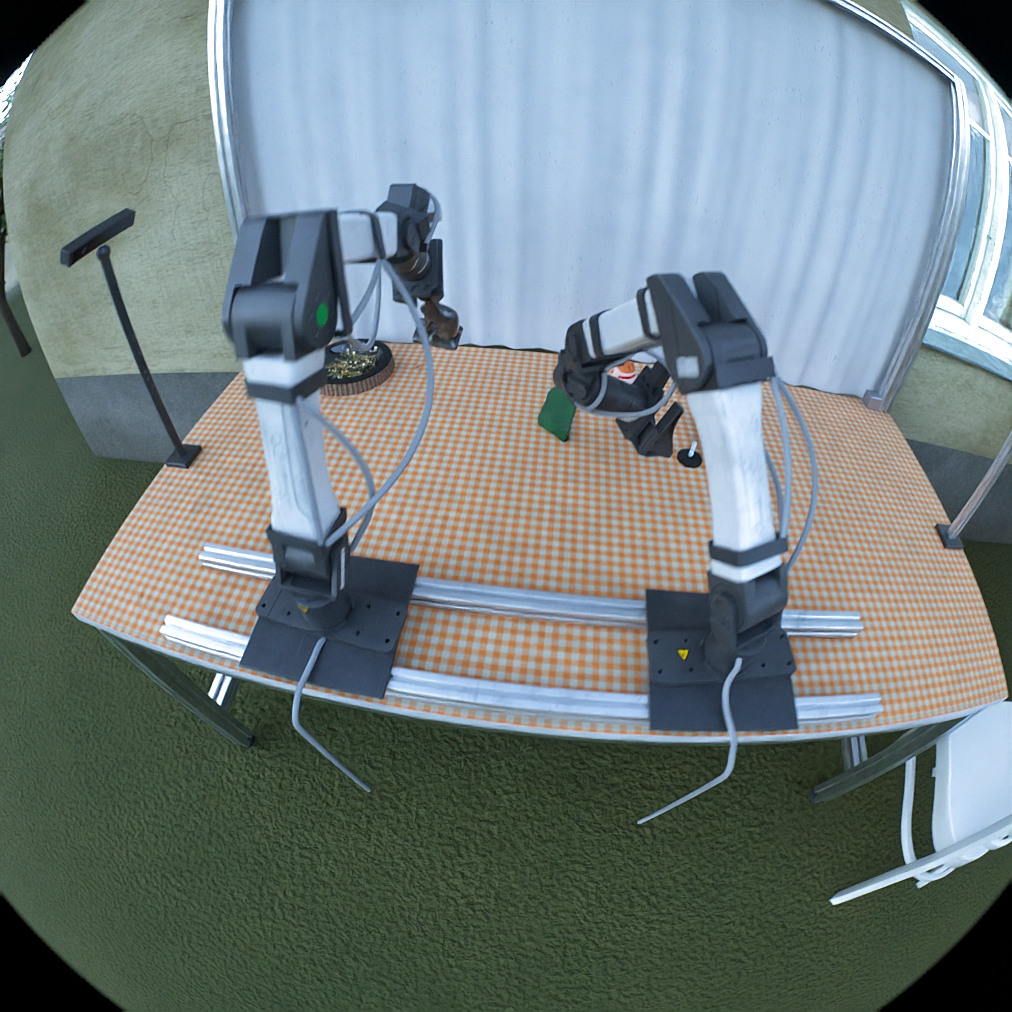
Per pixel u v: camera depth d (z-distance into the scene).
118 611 0.624
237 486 0.820
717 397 0.439
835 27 0.455
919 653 0.581
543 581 0.698
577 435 0.925
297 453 0.449
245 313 0.380
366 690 0.541
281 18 0.605
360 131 0.809
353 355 1.100
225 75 0.664
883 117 0.579
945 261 0.721
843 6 0.373
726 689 0.518
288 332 0.382
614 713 0.532
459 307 1.088
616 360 0.677
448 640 0.631
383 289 1.070
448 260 1.002
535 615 0.645
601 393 0.689
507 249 0.982
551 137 0.801
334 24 0.631
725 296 0.454
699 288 0.481
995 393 1.123
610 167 0.824
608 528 0.767
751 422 0.448
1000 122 0.432
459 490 0.821
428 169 0.870
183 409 1.671
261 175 0.878
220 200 1.090
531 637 0.636
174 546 0.721
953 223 0.650
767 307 0.970
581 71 0.688
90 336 1.441
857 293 0.885
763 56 0.584
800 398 1.050
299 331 0.381
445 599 0.643
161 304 1.340
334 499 0.525
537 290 1.046
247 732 1.111
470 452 0.887
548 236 0.953
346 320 0.433
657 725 0.514
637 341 0.557
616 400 0.712
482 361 1.105
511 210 0.915
